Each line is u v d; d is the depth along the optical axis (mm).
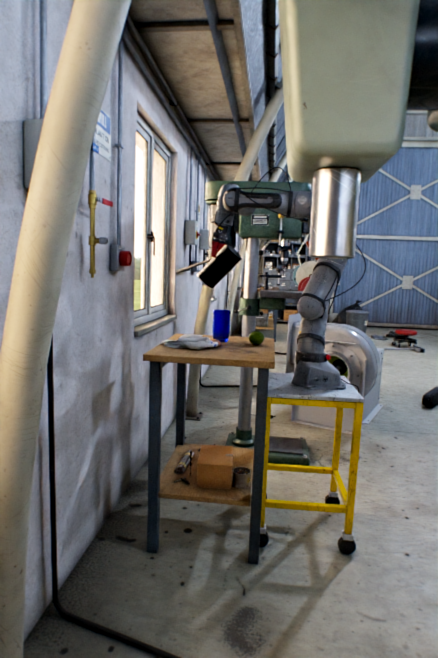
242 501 1675
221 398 3925
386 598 1530
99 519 1873
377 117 476
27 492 903
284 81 582
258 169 4473
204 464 1756
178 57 2202
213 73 2369
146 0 1736
